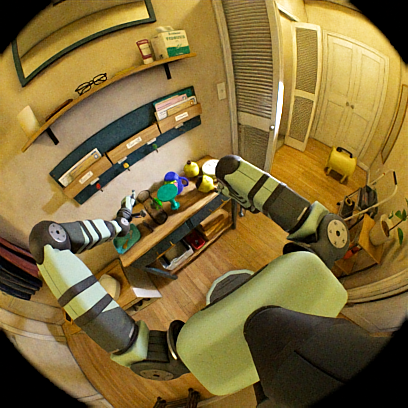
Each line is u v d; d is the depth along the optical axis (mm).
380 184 842
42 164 376
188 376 564
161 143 751
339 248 178
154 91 565
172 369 108
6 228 264
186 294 1138
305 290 141
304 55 930
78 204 599
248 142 1252
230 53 629
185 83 631
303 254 182
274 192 283
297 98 1521
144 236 707
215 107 847
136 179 783
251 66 657
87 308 123
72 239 205
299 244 211
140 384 438
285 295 147
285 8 425
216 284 959
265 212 302
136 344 126
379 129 877
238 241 1377
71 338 692
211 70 660
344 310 545
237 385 66
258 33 441
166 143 784
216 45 559
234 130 1076
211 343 124
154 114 629
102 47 288
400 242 220
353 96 1015
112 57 347
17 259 288
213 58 612
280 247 1238
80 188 531
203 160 992
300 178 1686
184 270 1289
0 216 223
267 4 233
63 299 114
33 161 335
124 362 100
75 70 282
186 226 782
